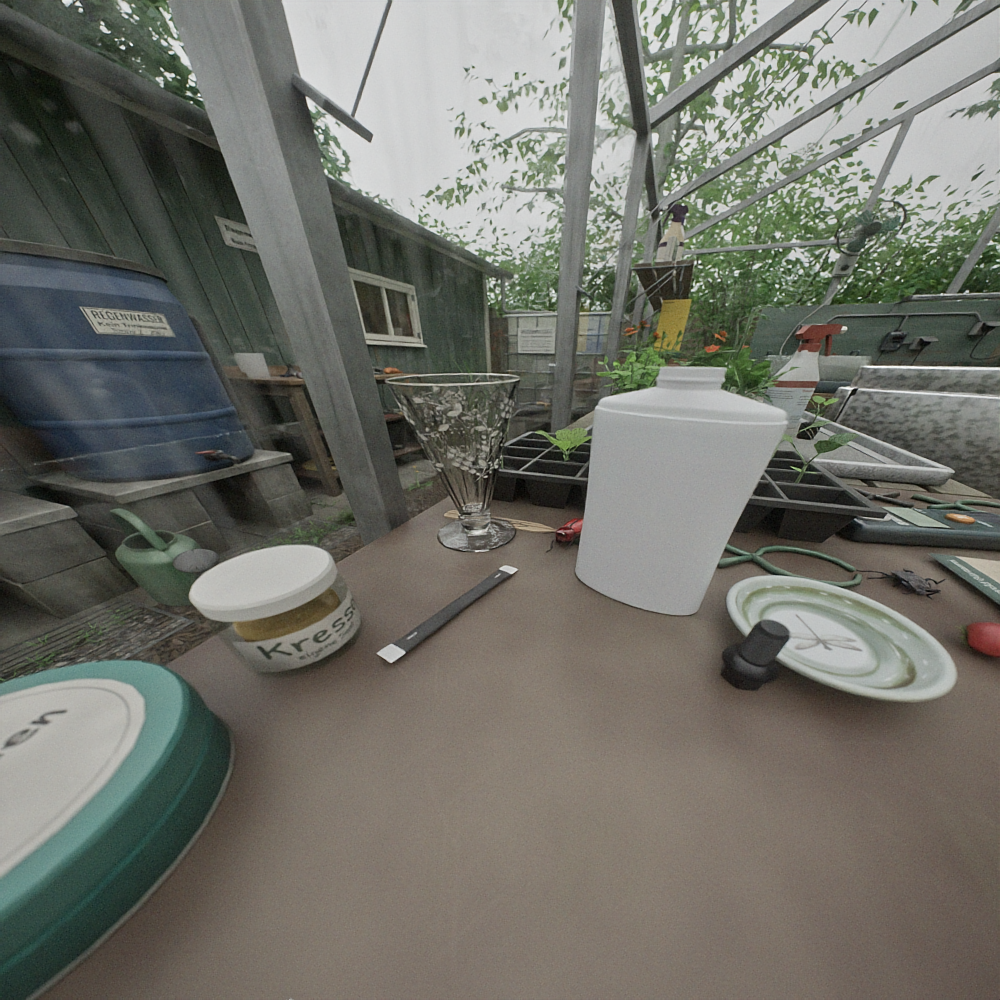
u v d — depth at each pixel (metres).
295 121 0.188
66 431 1.121
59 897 0.082
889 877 0.109
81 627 1.088
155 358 1.149
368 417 0.282
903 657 0.178
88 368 1.055
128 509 1.210
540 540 0.308
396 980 0.090
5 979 0.080
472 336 4.021
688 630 0.207
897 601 0.235
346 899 0.103
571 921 0.099
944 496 0.422
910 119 1.551
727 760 0.140
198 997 0.087
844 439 0.324
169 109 1.271
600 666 0.182
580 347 3.024
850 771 0.137
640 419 0.162
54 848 0.084
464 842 0.115
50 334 0.987
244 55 0.166
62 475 1.329
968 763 0.140
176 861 0.109
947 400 1.053
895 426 1.169
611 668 0.181
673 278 1.354
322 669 0.179
